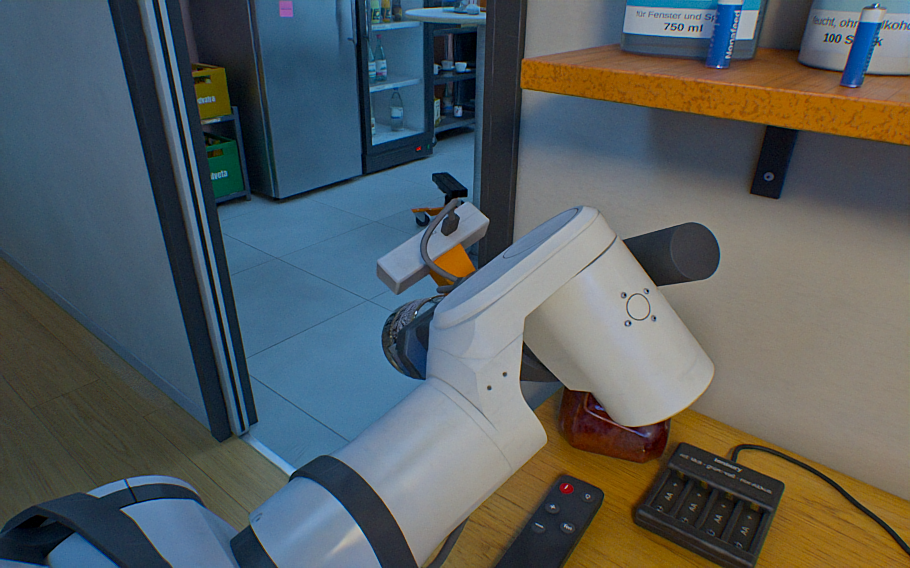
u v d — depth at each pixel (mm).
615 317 312
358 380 1996
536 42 639
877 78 364
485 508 558
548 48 633
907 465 554
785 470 599
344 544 254
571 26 608
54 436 1749
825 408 584
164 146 1333
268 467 1647
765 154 530
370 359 2103
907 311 509
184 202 1398
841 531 534
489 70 676
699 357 328
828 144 501
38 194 2049
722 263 598
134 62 1229
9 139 2036
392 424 289
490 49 665
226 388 1656
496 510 556
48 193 1969
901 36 360
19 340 2197
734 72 381
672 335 321
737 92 347
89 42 1347
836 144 497
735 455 599
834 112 320
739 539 510
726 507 541
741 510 538
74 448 1705
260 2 2925
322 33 3240
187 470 1634
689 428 654
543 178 698
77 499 246
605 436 602
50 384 1966
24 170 2054
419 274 455
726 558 491
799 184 527
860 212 504
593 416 597
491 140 711
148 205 1465
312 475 271
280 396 1922
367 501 259
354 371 2040
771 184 536
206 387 1634
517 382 289
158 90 1282
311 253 2867
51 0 1397
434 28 4127
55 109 1642
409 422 285
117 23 1202
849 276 528
